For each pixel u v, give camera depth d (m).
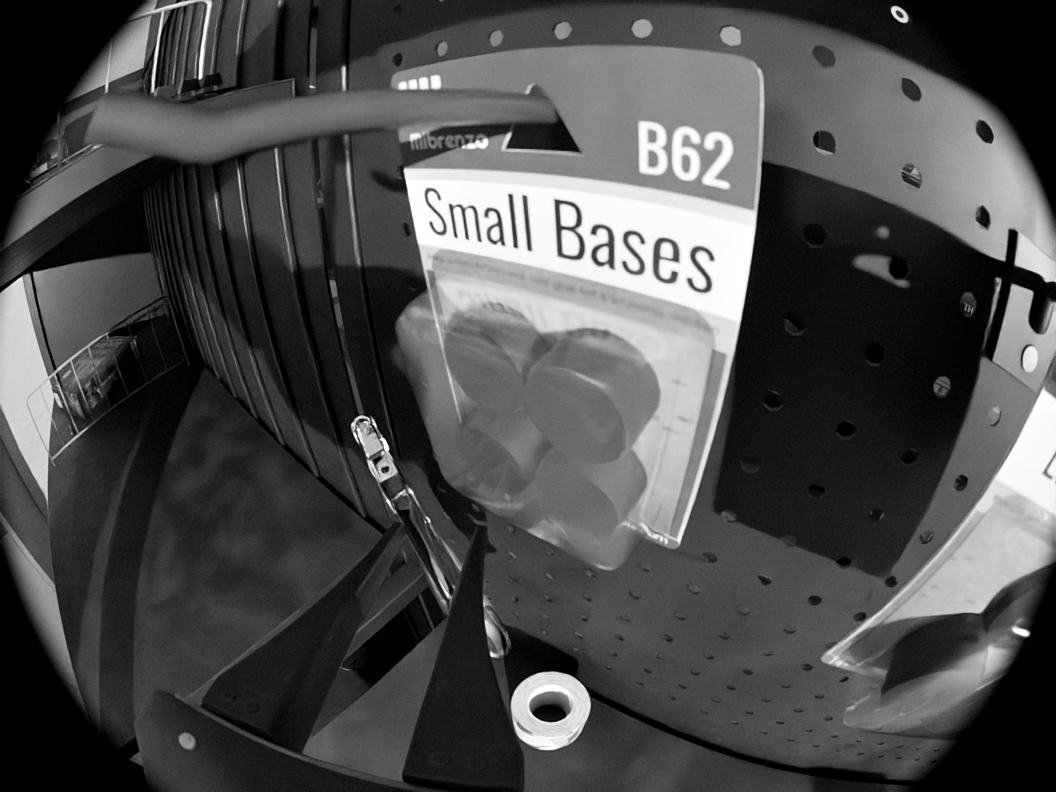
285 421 0.416
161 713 0.052
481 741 0.078
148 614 0.245
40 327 0.459
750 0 0.065
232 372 0.496
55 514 0.290
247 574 0.309
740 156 0.053
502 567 0.269
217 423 0.476
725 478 0.143
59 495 0.320
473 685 0.097
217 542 0.331
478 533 0.181
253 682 0.082
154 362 0.614
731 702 0.203
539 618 0.278
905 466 0.099
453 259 0.101
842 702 0.149
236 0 0.169
